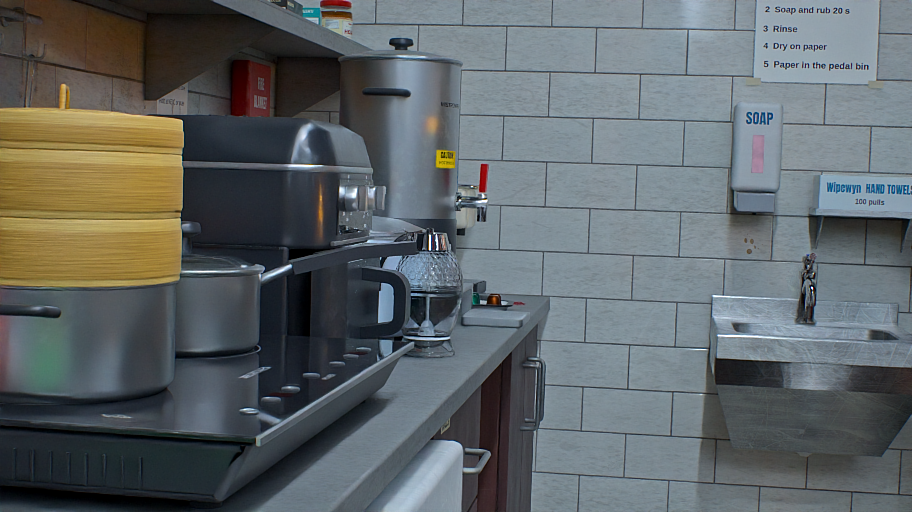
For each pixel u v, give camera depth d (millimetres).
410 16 3017
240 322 1389
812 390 2573
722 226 2934
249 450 976
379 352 1449
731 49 2911
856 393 2562
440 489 1450
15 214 1041
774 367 2580
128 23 2148
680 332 2961
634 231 2965
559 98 2975
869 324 2878
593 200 2976
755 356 2583
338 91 3052
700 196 2939
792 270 2916
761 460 2948
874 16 2856
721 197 2932
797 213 2908
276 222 1618
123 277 1072
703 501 2973
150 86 2218
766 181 2820
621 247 2971
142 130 1077
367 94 2279
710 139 2929
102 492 992
